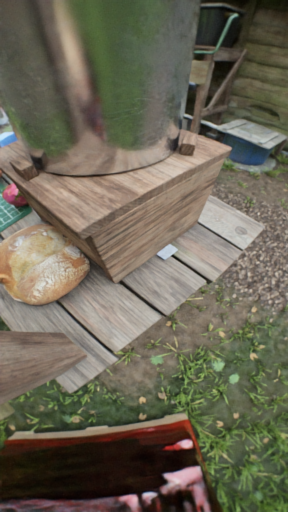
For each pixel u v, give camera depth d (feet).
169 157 0.786
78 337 1.090
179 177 0.742
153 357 3.175
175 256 1.390
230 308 3.636
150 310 1.184
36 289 1.019
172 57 0.373
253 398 2.610
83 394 2.790
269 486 1.768
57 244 1.148
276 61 4.034
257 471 1.934
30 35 0.252
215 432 2.383
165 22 0.278
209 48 3.452
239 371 2.973
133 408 2.671
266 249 4.335
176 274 1.310
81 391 2.818
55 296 1.091
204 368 2.917
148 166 0.749
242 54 3.958
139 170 0.734
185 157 0.789
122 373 3.020
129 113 0.487
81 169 0.669
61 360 0.722
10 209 1.631
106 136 0.545
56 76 0.346
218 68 5.032
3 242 1.132
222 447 2.193
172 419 2.410
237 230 1.501
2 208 1.642
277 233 4.586
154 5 0.237
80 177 0.716
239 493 1.732
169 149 0.729
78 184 0.694
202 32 3.311
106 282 1.282
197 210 1.261
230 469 1.977
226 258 1.370
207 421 2.503
